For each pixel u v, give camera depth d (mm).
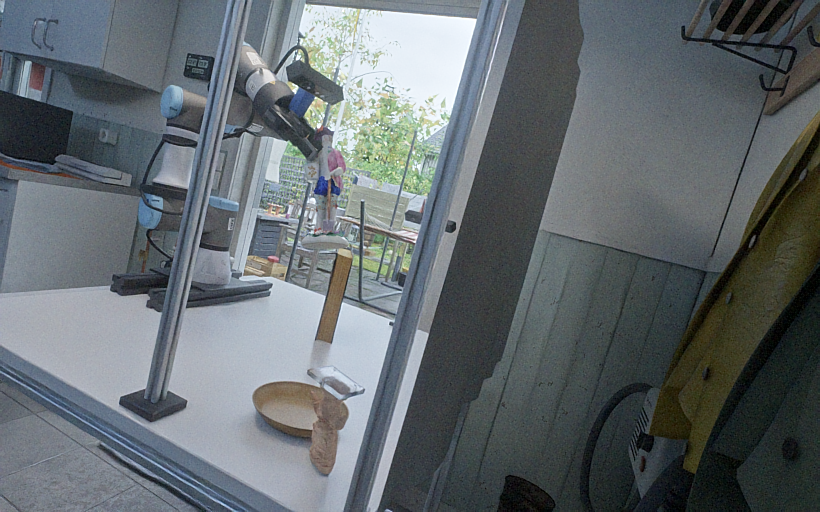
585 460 1453
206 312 1052
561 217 1609
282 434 633
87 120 2574
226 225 1133
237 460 551
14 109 2135
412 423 545
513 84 502
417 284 439
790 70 1172
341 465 597
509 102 509
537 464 1642
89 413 619
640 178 1514
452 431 681
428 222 435
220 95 559
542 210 1253
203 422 611
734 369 584
